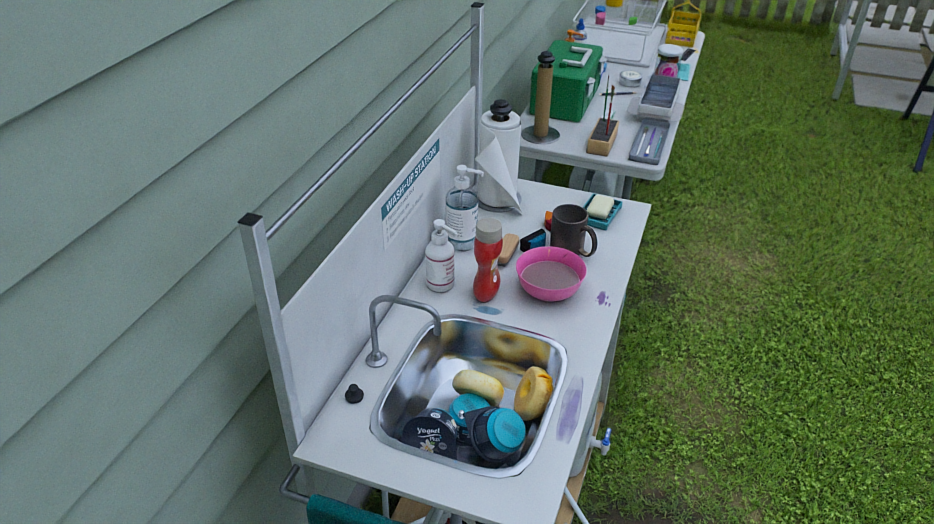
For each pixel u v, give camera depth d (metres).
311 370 1.283
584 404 1.354
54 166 0.833
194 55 1.016
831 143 3.775
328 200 1.471
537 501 1.191
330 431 1.300
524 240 1.700
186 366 1.140
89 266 0.917
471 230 1.691
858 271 2.938
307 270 1.460
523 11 2.554
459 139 1.780
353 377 1.403
